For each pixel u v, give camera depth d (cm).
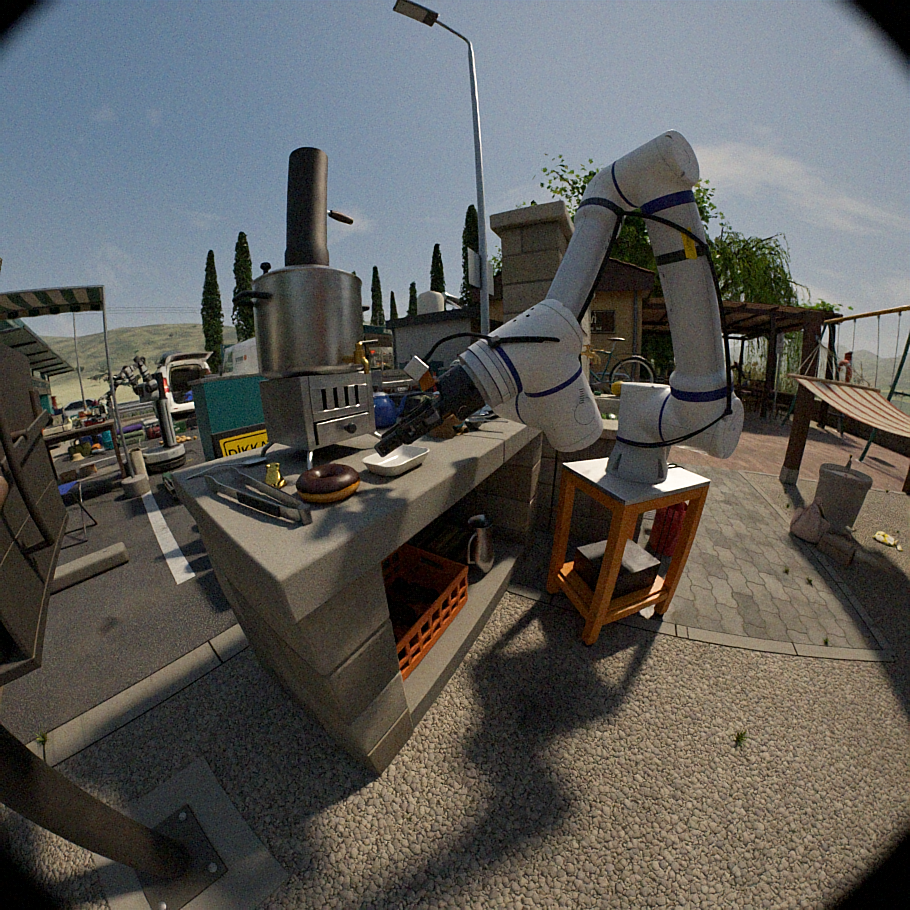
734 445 56.6
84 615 73.7
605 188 47.8
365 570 36.2
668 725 51.4
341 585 32.8
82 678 48.8
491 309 735.6
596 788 41.4
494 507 134.1
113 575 102.9
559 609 101.9
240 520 36.2
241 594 51.1
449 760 53.0
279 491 40.9
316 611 33.3
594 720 58.8
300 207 49.8
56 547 20.3
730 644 68.7
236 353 939.3
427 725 62.6
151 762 36.3
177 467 283.6
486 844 33.1
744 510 150.7
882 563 66.1
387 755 50.1
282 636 39.8
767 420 460.3
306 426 54.5
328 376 57.4
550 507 151.9
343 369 58.2
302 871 24.7
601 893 19.1
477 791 45.1
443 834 35.7
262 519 36.8
